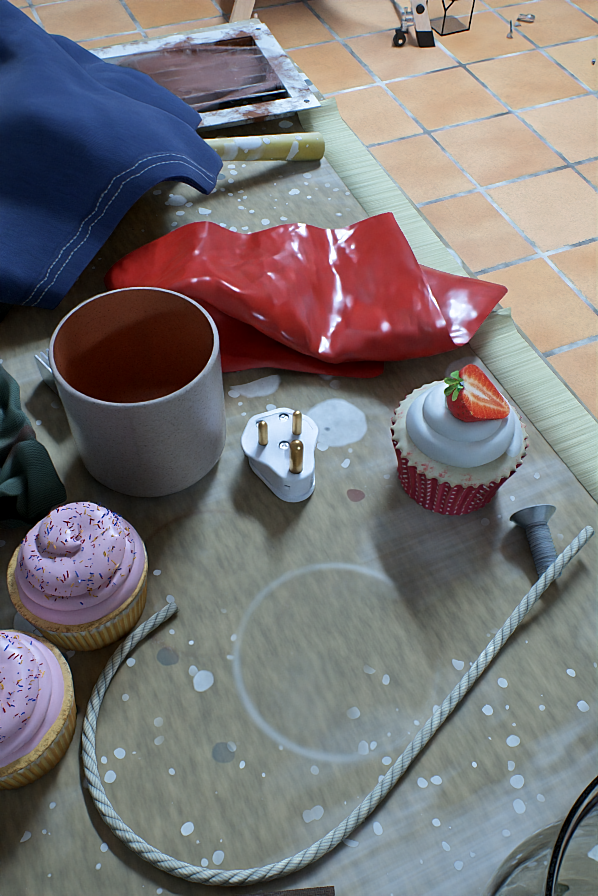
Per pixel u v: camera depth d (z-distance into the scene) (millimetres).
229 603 390
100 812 327
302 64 2266
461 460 385
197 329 413
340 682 367
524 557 409
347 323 485
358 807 331
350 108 2135
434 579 400
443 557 408
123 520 372
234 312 459
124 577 350
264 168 604
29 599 350
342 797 338
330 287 508
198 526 415
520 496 431
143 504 423
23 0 2454
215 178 530
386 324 469
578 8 2513
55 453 441
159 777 341
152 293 407
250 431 429
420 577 401
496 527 419
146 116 521
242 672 369
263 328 464
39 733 318
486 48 2345
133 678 366
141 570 361
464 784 342
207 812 333
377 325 471
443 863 324
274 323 464
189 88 640
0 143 490
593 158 2025
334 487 432
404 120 2106
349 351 470
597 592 398
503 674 372
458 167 1988
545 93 2203
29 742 315
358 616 387
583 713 362
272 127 638
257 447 422
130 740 350
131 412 361
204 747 349
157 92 594
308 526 417
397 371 484
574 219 1872
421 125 2096
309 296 491
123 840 321
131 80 595
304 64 2266
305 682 367
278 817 332
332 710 360
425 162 1995
